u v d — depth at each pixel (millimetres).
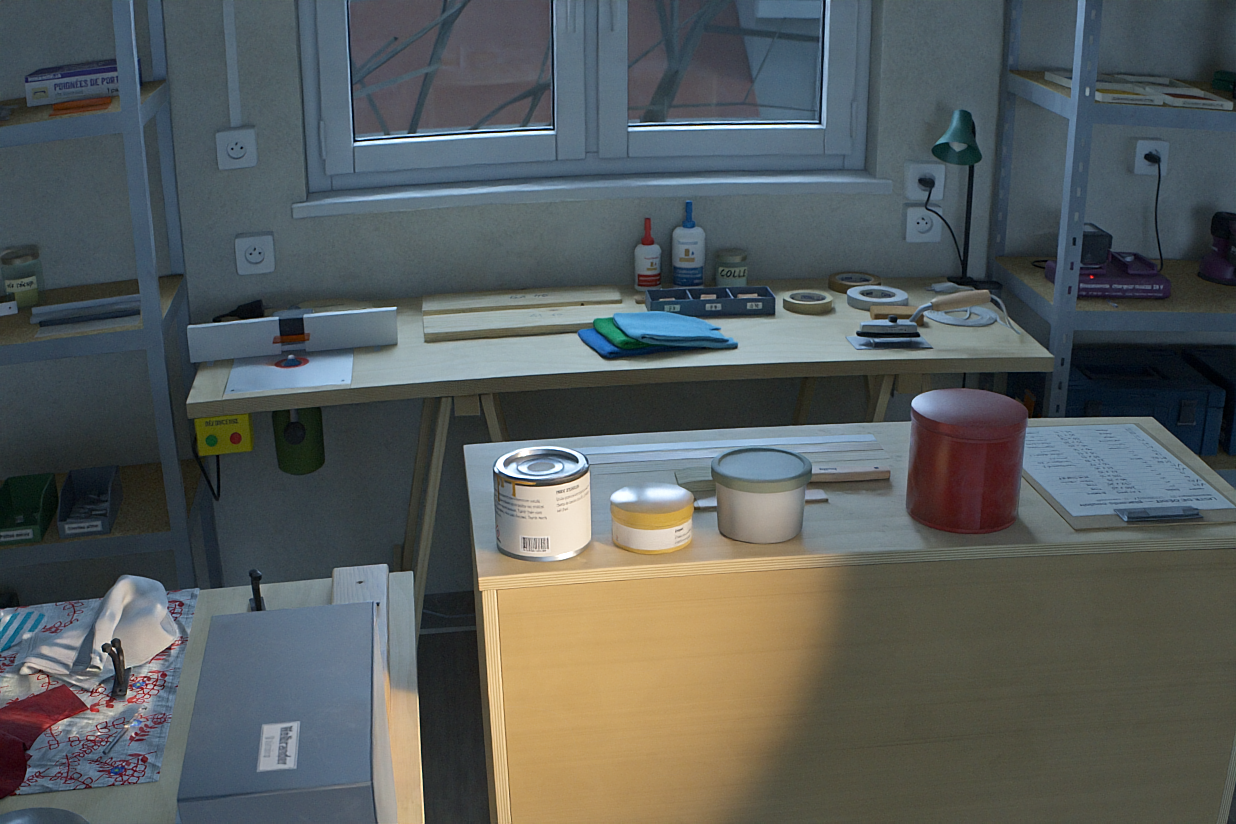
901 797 1853
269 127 2994
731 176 3265
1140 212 3433
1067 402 3253
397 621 1885
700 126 3249
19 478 3081
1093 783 1895
